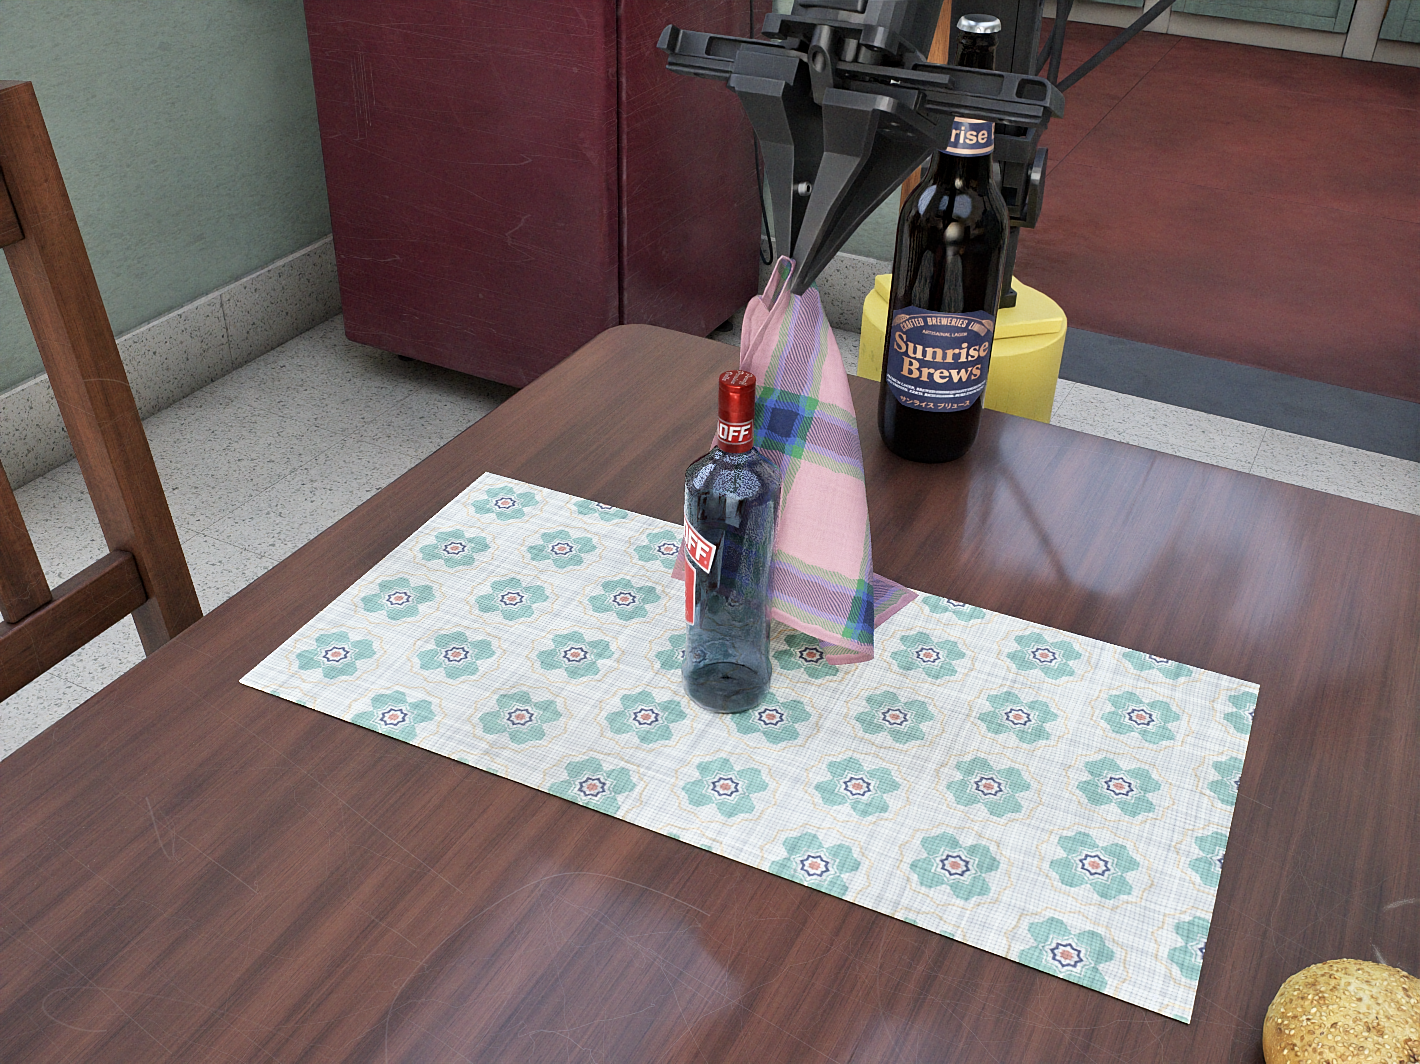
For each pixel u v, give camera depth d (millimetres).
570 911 527
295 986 496
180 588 990
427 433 2361
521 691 630
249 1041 477
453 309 2338
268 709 618
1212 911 533
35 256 854
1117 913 531
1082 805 579
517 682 635
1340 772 603
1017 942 518
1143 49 4570
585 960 509
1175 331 2775
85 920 518
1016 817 572
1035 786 587
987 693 637
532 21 2008
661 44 596
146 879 535
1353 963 479
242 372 2527
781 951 514
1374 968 474
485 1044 478
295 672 637
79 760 589
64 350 886
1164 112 3997
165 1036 478
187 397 2444
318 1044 477
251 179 2457
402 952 510
